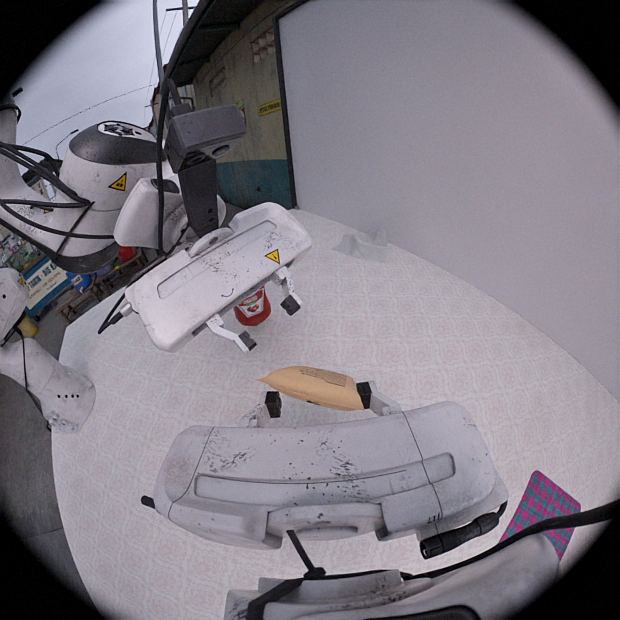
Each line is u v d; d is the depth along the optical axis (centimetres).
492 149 30.6
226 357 44.2
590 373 24.9
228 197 386.5
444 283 56.6
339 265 65.6
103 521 15.2
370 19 23.0
